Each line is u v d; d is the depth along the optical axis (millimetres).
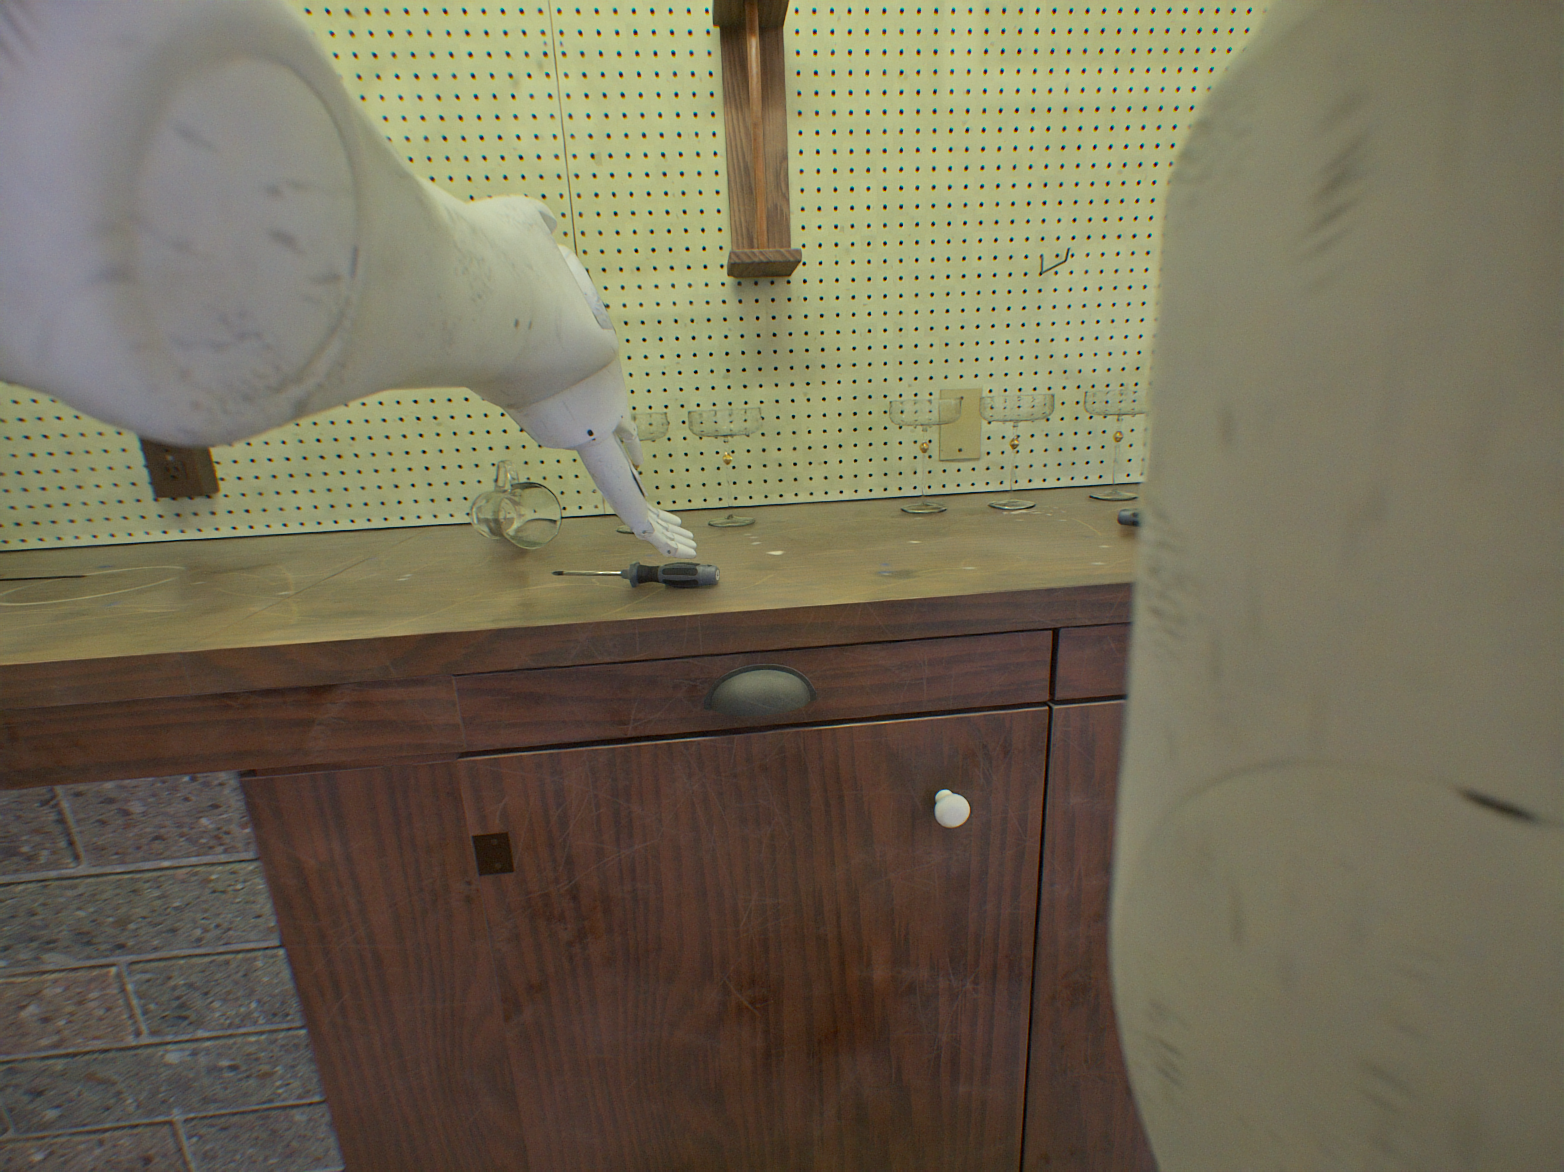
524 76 995
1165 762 142
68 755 600
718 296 1096
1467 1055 92
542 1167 771
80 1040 695
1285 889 117
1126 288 1155
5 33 97
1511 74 78
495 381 354
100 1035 696
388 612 667
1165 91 1083
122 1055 705
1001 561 750
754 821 686
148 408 128
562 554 888
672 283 1084
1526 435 80
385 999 717
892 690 664
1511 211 79
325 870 673
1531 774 83
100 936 669
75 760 602
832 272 1103
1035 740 694
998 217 1107
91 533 1094
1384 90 91
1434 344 88
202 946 682
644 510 595
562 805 661
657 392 1123
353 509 1123
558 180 1033
